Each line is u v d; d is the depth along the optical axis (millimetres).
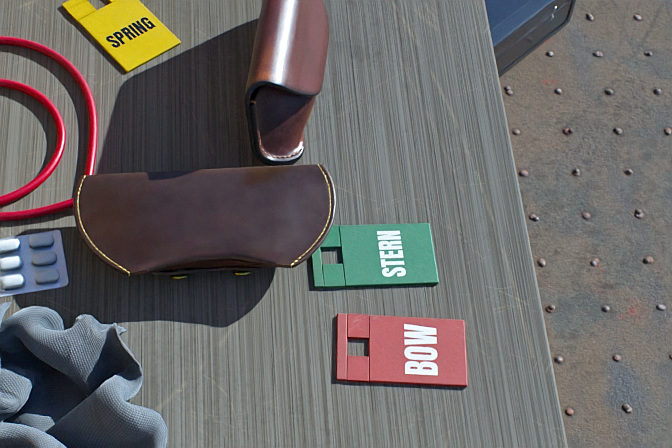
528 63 2180
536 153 2076
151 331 911
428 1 1106
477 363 916
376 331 922
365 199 987
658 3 2281
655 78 2183
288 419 882
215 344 909
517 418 895
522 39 2128
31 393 864
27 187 963
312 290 939
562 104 2136
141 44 1052
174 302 925
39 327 868
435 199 992
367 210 982
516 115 2116
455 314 937
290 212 937
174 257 909
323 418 884
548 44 2208
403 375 904
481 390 905
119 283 930
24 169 979
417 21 1092
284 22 977
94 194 935
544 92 2148
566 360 1872
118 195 934
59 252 940
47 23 1060
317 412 886
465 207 990
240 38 1067
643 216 2023
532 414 897
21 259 930
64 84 1027
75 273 932
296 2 994
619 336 1900
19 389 850
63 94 1021
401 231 970
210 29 1070
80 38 1054
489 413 895
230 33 1069
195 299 928
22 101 1014
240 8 1085
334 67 1057
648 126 2124
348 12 1092
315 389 896
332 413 887
